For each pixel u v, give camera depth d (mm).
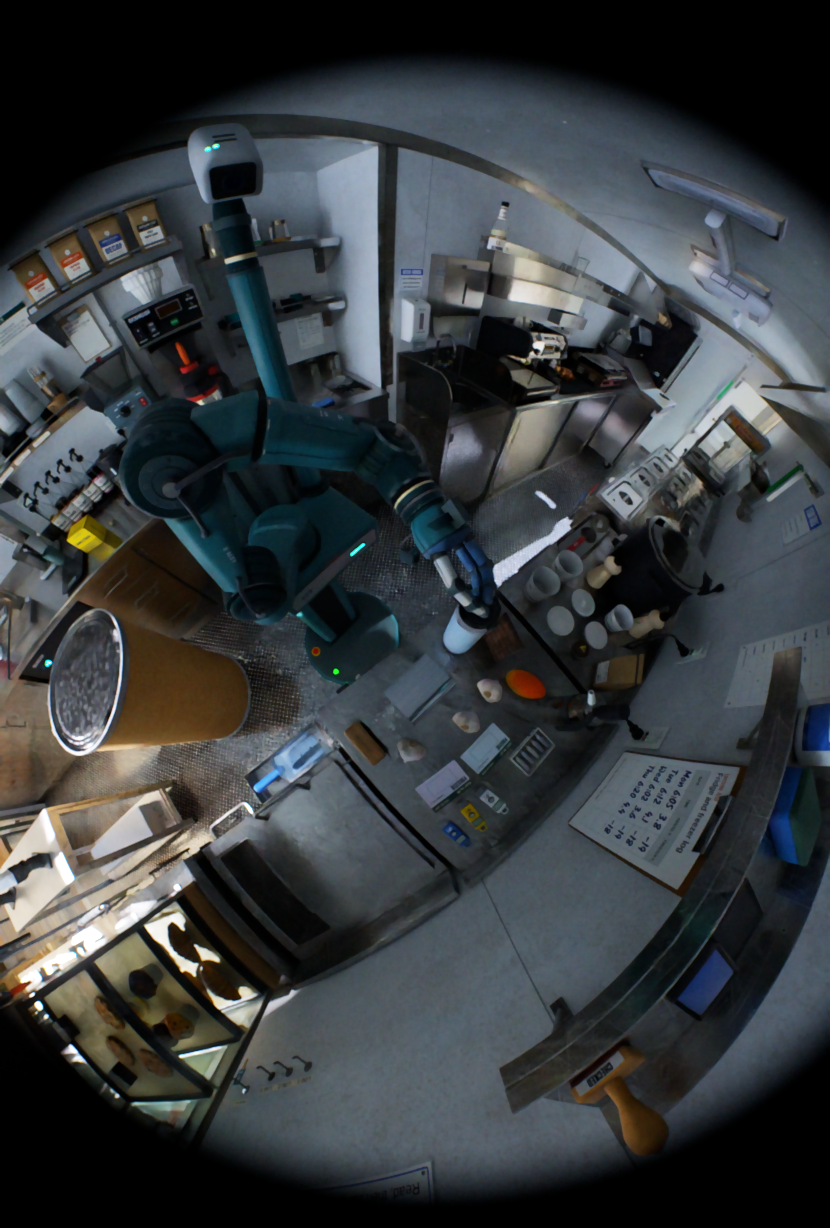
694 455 1290
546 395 1217
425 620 1666
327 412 200
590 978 150
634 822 324
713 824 205
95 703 490
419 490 266
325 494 554
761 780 123
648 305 978
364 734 574
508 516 2011
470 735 636
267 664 1468
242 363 812
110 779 1012
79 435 459
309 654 1286
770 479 681
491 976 224
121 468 102
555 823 499
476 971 245
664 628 800
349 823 554
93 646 541
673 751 400
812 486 349
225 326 593
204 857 471
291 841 515
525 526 1999
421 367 888
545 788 608
